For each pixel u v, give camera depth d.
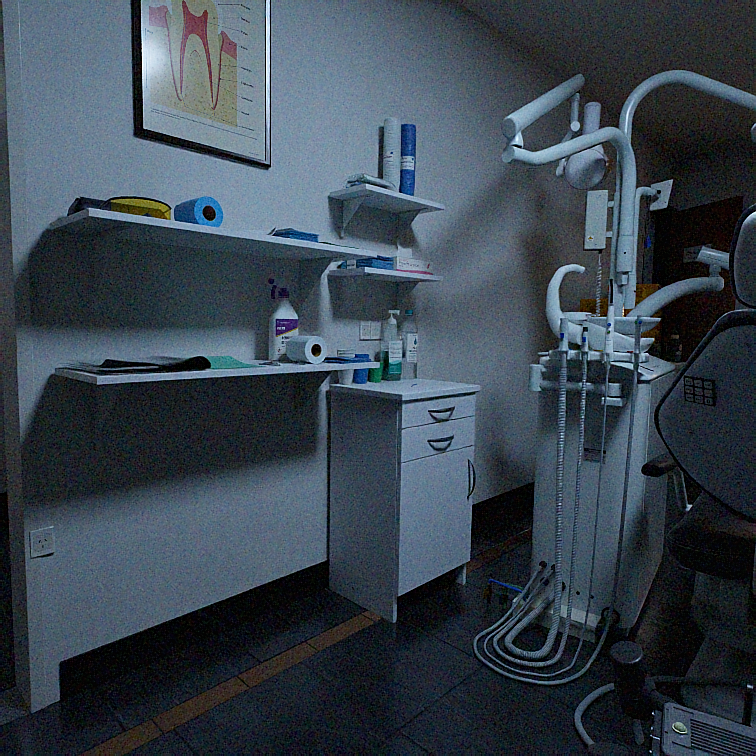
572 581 1.754
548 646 1.706
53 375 1.410
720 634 1.571
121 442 1.545
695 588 1.942
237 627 1.848
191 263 1.652
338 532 2.070
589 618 1.833
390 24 2.164
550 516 1.927
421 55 2.304
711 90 2.179
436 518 1.989
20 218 1.328
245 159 1.737
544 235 3.153
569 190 3.328
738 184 4.433
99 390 1.457
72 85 1.391
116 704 1.468
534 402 3.216
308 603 2.016
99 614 1.537
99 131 1.444
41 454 1.404
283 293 1.773
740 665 1.576
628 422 1.763
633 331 1.942
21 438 1.364
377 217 2.192
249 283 1.799
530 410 3.189
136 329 1.551
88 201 1.346
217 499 1.775
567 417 1.872
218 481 1.772
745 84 3.222
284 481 1.961
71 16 1.378
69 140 1.396
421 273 2.170
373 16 2.097
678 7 2.465
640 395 1.748
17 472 1.398
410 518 1.883
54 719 1.409
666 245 4.788
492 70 2.672
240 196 1.752
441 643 1.775
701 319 4.416
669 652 1.746
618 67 3.039
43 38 1.339
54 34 1.355
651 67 3.032
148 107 1.521
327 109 1.974
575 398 1.853
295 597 2.026
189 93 1.601
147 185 1.543
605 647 1.769
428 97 2.355
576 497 1.753
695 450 1.404
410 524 1.886
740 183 4.423
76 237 1.424
